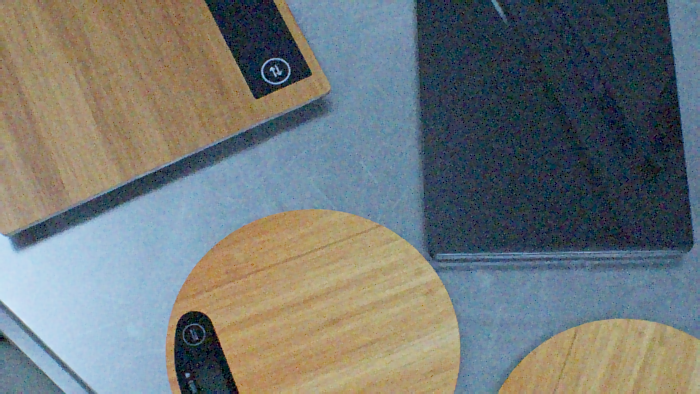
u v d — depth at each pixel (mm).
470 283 980
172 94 1004
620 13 1030
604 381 940
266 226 976
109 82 1007
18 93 1004
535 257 981
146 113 999
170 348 946
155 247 987
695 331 969
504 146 993
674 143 995
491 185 983
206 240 989
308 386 938
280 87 1006
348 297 959
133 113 999
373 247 971
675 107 1005
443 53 1017
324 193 1002
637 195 981
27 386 1830
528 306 974
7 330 1649
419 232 992
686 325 970
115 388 952
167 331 950
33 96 1003
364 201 1000
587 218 975
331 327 952
